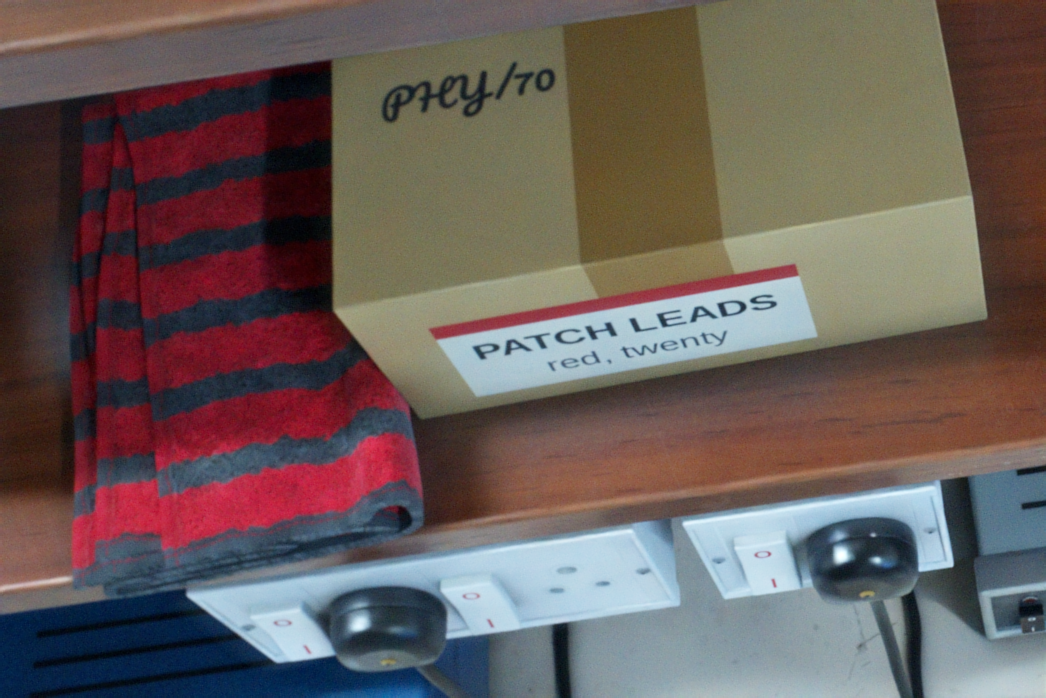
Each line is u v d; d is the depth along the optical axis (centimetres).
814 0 66.5
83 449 69.1
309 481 66.8
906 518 72.9
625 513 69.0
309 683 91.2
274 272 70.4
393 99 66.1
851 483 69.0
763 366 70.3
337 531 66.3
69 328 70.8
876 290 67.0
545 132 64.9
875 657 101.2
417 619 72.6
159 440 67.3
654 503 68.5
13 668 92.9
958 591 102.5
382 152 65.1
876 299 67.6
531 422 70.0
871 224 62.9
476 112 65.6
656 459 68.9
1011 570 94.3
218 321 69.2
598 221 63.1
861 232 63.3
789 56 65.5
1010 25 76.4
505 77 66.1
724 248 62.8
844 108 64.4
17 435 71.6
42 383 72.5
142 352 69.1
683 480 68.4
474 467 69.4
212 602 72.0
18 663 93.0
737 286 65.2
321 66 74.3
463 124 65.4
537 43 66.7
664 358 69.1
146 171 72.6
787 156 63.7
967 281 67.4
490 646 103.3
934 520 73.4
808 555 73.2
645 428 69.5
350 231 63.8
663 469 68.7
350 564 70.9
